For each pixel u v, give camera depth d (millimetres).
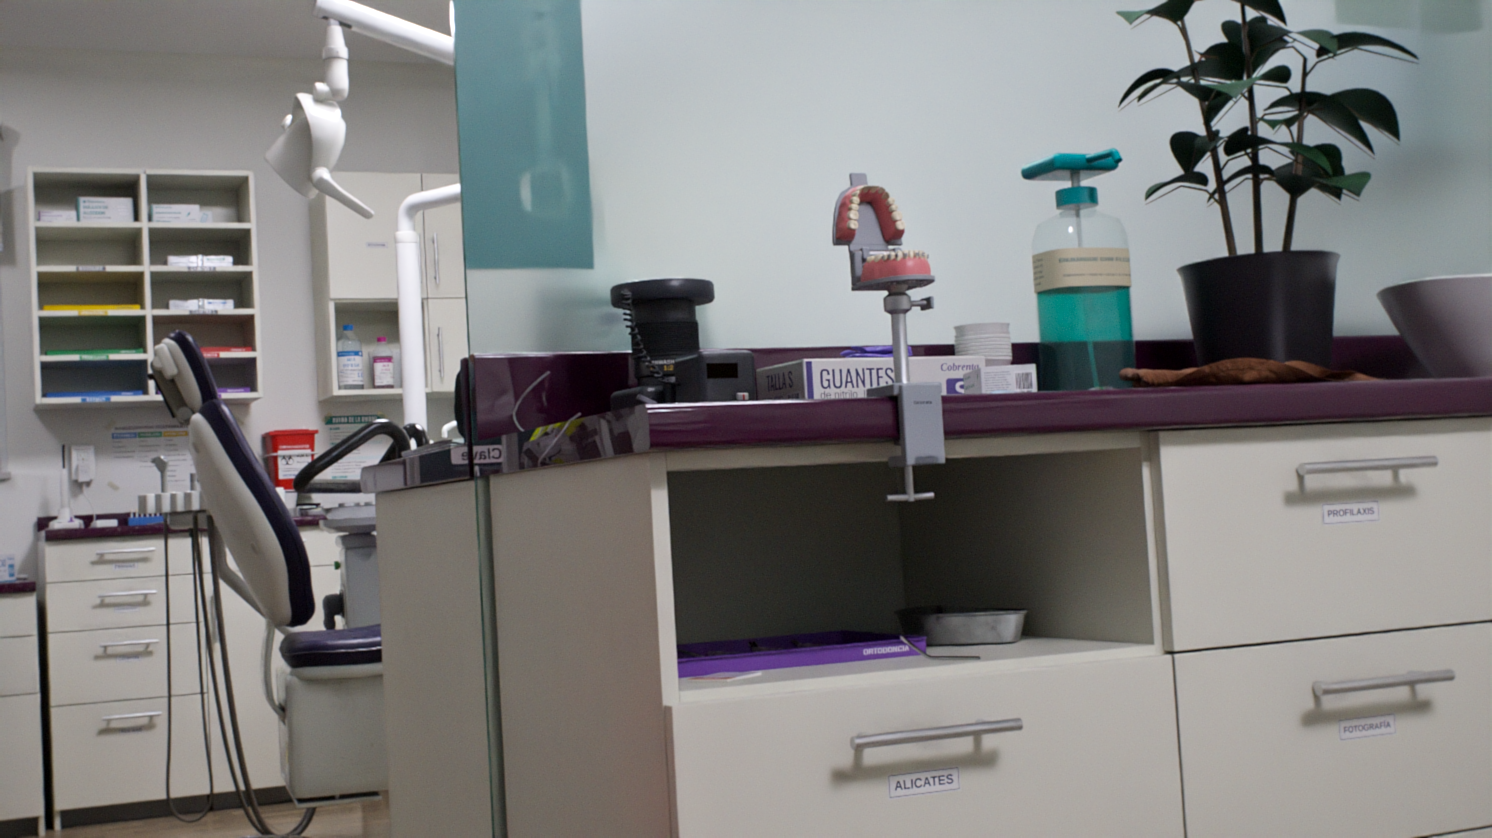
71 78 6186
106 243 6183
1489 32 2763
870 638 1961
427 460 2306
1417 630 1920
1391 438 1924
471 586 2188
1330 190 2453
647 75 2228
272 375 6373
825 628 2242
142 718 5658
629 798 1697
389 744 2631
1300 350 2267
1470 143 2732
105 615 5638
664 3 2244
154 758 5663
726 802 1607
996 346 2273
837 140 2322
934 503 2209
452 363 6316
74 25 5860
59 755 5558
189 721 5711
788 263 2284
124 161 6233
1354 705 1880
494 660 2103
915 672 1708
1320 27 2638
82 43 6074
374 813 5526
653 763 1635
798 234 2292
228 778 5743
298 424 6395
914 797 1678
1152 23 2524
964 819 1697
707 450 1644
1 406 6027
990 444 1757
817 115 2314
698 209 2242
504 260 2142
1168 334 2497
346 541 4665
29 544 6030
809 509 2245
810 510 2246
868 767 1663
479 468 2084
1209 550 1824
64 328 6112
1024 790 1723
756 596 2210
